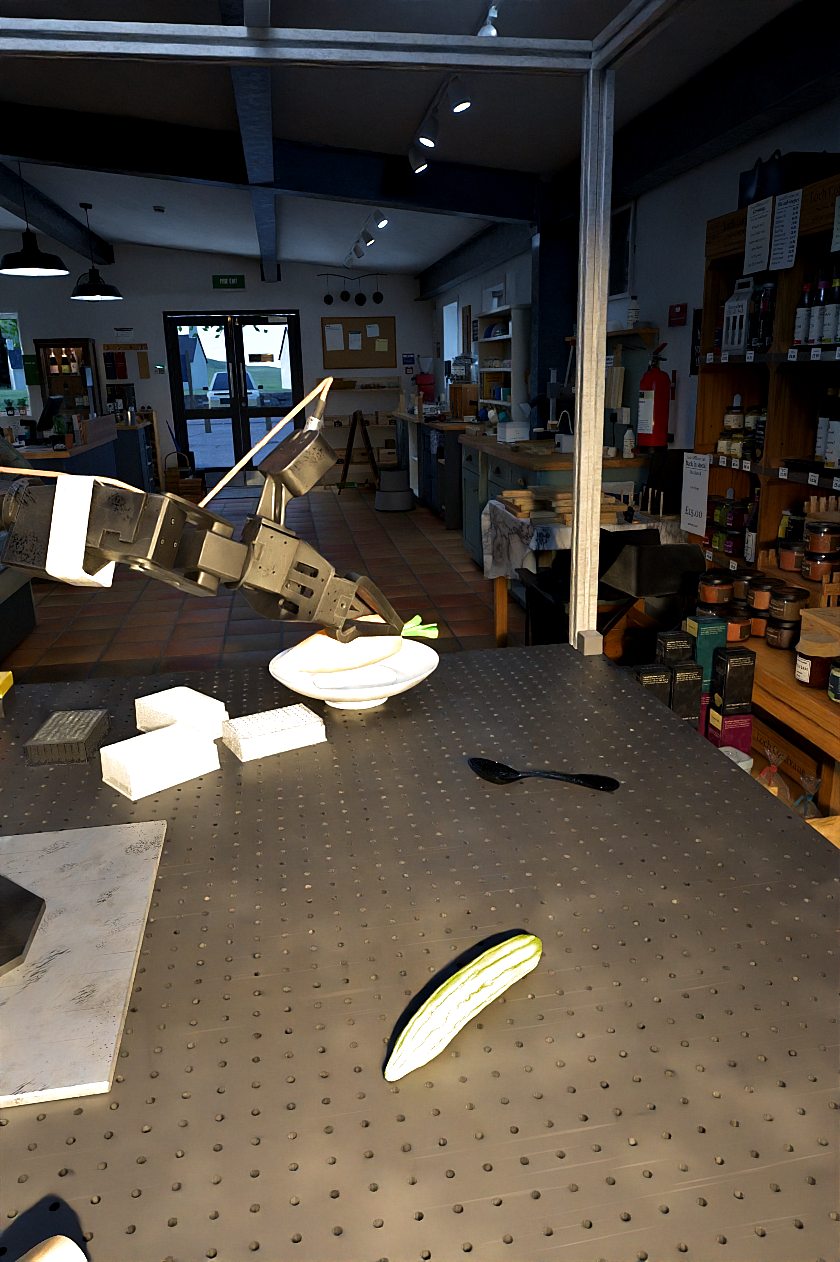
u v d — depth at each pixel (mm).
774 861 917
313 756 1194
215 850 963
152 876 898
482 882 892
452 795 1075
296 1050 676
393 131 4538
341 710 1354
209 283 10143
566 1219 536
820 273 2513
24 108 4658
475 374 8030
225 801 1073
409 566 6323
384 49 1300
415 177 5099
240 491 10511
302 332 10456
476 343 8368
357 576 659
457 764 1160
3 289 9821
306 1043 683
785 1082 635
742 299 2929
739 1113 609
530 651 1614
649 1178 569
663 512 3600
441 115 4199
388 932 816
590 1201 548
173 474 9948
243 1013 716
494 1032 690
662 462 3574
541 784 1099
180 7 3198
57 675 4169
